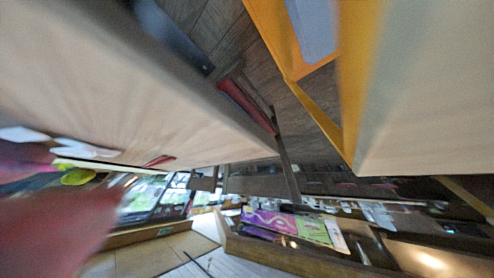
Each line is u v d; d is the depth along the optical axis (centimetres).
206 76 56.0
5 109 6.2
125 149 12.7
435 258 183.1
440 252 183.6
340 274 158.1
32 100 5.4
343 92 5.8
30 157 10.3
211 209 561.3
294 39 33.0
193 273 164.9
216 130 7.4
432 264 181.6
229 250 219.9
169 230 291.1
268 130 43.2
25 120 7.3
